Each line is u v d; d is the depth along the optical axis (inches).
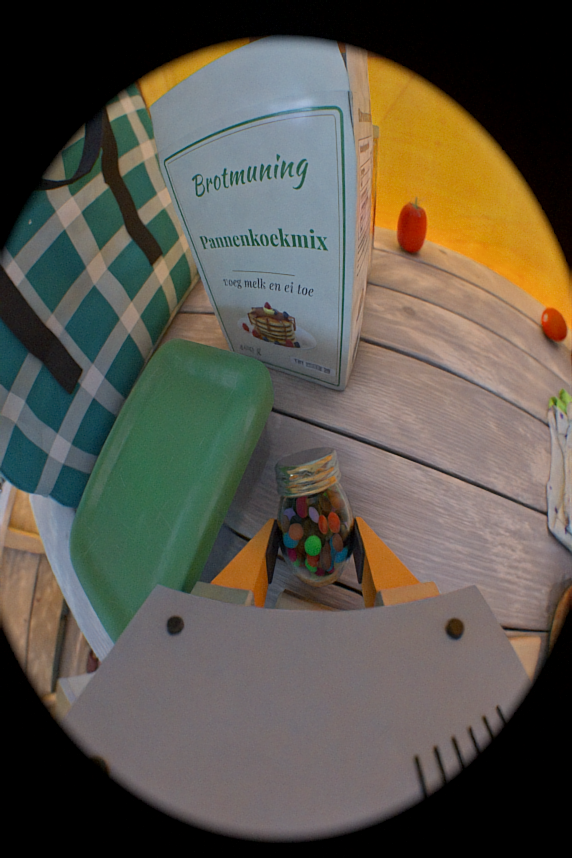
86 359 6.75
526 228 6.62
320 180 3.14
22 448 4.59
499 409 6.62
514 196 5.78
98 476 5.33
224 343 10.39
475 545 5.26
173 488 4.90
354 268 4.41
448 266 10.46
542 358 6.84
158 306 10.08
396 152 9.18
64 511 8.66
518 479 5.46
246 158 3.18
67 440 6.60
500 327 8.10
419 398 7.54
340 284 4.86
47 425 5.58
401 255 11.35
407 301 9.54
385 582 3.30
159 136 2.86
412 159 8.98
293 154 2.88
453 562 5.30
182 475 4.99
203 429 5.35
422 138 7.39
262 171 3.34
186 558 4.08
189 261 11.65
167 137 2.89
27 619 15.11
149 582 4.13
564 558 3.51
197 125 2.65
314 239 4.24
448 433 6.82
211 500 4.47
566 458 4.52
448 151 7.03
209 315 11.61
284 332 7.11
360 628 2.12
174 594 2.68
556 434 5.26
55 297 4.70
